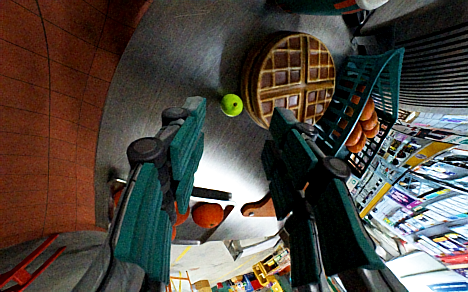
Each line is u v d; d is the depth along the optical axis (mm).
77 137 885
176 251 2153
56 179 948
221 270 3550
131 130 208
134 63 167
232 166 310
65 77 689
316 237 57
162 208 63
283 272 5721
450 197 2804
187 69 198
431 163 2202
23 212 995
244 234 492
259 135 296
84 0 588
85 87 768
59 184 975
